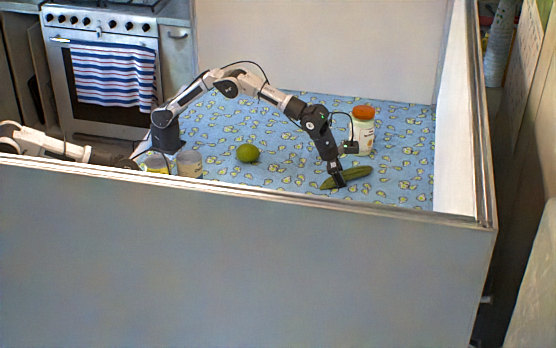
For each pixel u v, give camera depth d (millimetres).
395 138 2220
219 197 864
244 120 2308
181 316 1006
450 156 1541
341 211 834
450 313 889
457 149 1395
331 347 974
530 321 584
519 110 1272
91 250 969
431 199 1938
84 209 927
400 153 2143
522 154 1186
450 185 1444
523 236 1068
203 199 871
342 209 835
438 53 2302
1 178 928
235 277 937
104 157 1475
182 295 980
